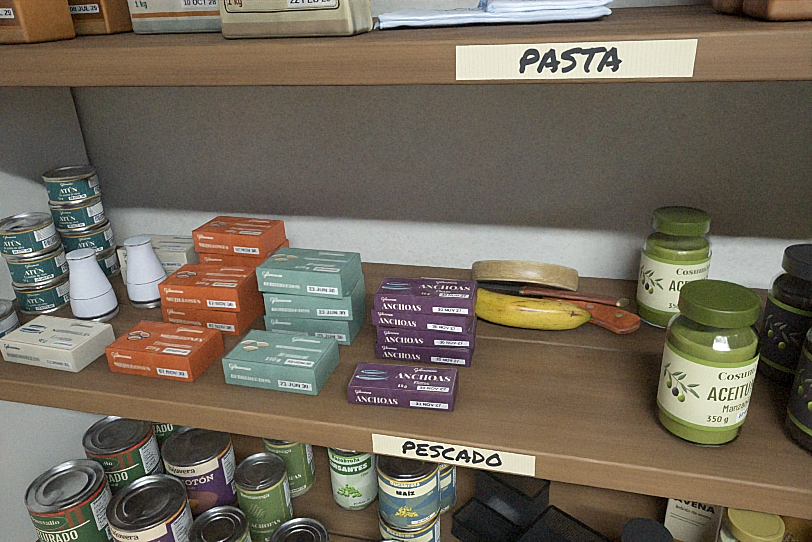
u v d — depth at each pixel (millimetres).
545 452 545
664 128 770
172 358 662
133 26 633
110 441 967
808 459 525
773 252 798
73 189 857
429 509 821
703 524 840
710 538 843
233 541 793
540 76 417
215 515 833
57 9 585
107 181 1022
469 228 891
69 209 867
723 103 743
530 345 706
